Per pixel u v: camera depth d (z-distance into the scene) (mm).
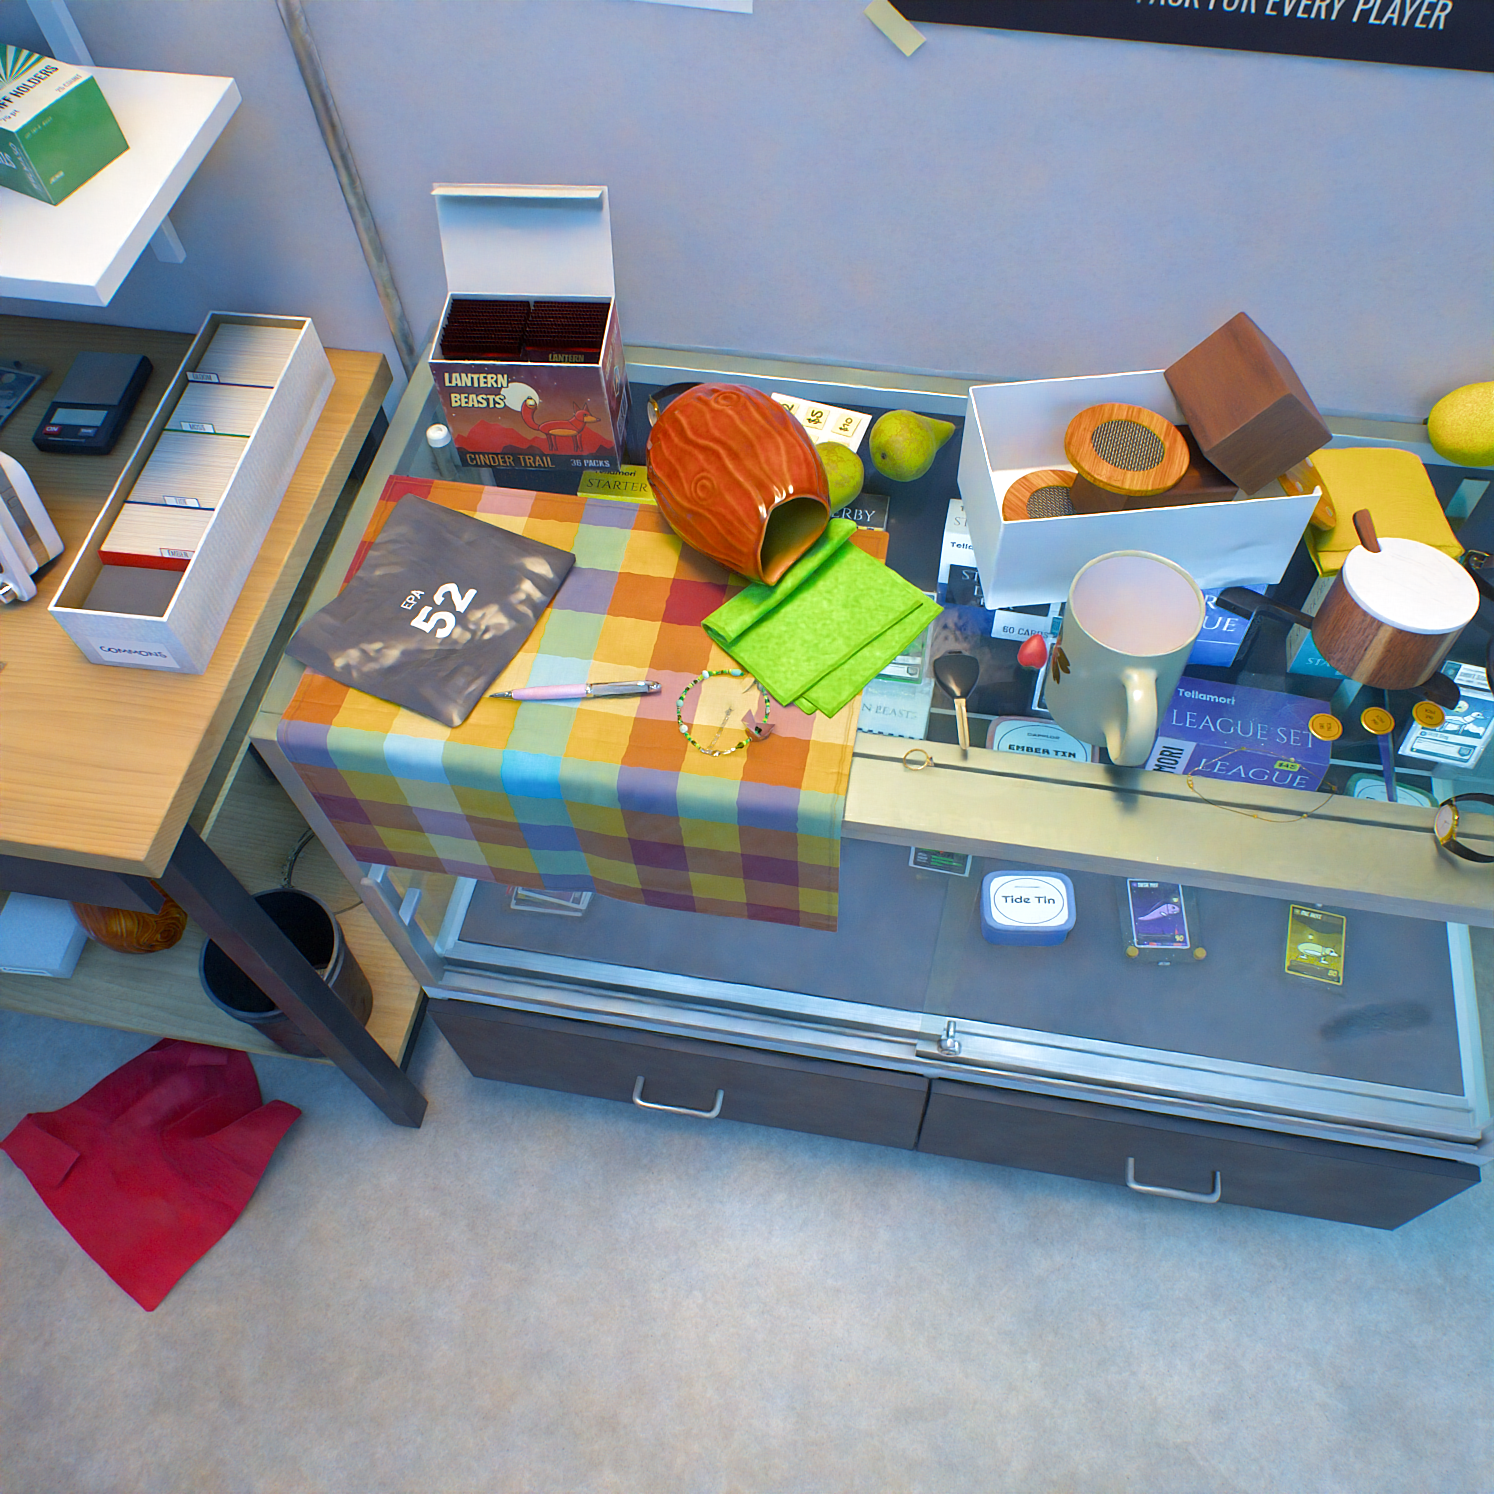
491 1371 1654
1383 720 1015
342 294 1295
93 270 948
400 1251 1734
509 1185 1776
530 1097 1840
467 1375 1652
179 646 1100
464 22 1031
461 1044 1622
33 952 1769
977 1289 1689
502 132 1109
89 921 1671
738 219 1141
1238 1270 1692
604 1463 1595
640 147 1098
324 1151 1808
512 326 1111
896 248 1137
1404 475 1137
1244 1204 1618
